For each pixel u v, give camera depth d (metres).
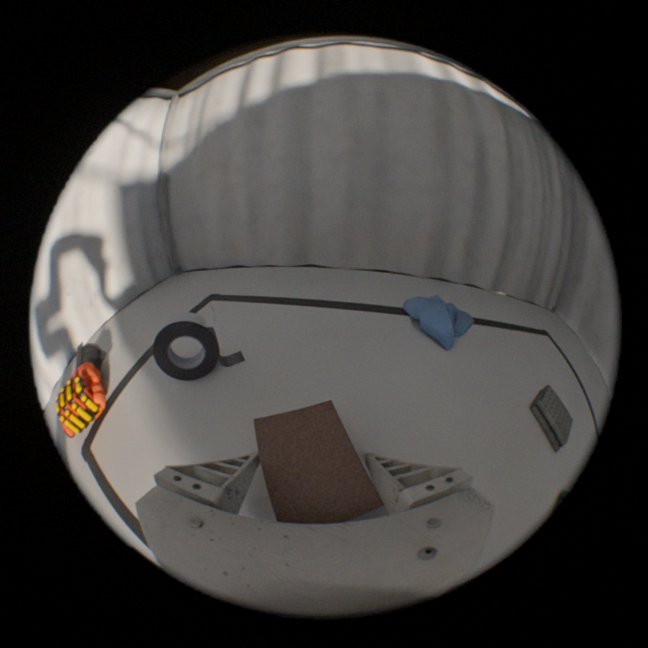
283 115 0.269
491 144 0.180
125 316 0.330
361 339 0.260
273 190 0.432
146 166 0.259
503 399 0.148
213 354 0.191
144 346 0.231
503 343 0.238
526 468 0.060
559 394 0.107
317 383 0.197
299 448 0.114
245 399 0.174
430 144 0.267
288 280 0.455
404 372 0.206
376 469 0.093
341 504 0.078
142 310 0.354
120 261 0.336
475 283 0.491
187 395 0.168
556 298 0.355
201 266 0.636
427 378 0.196
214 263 0.603
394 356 0.230
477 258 0.443
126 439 0.091
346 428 0.152
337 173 0.382
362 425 0.153
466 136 0.204
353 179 0.385
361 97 0.209
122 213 0.271
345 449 0.114
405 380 0.196
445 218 0.399
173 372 0.164
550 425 0.072
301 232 0.513
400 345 0.248
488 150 0.205
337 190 0.412
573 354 0.159
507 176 0.221
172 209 0.472
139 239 0.394
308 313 0.319
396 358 0.227
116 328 0.277
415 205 0.399
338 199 0.426
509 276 0.431
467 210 0.359
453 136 0.228
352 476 0.096
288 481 0.092
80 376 0.072
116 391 0.138
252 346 0.246
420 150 0.292
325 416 0.138
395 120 0.250
